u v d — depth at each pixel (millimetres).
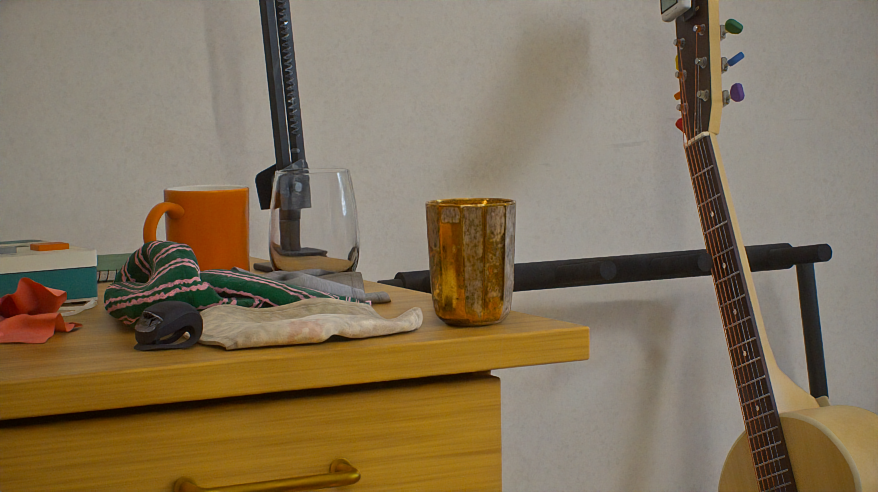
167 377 1575
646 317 2671
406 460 1697
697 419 2721
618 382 2659
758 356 2410
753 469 2443
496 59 2538
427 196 2509
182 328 1680
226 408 1620
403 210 2495
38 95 2275
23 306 1752
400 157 2488
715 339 2724
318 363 1633
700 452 2727
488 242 1736
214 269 1820
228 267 2002
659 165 2661
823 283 2800
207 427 1613
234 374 1601
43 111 2279
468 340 1695
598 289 2633
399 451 1694
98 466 1574
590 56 2600
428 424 1704
